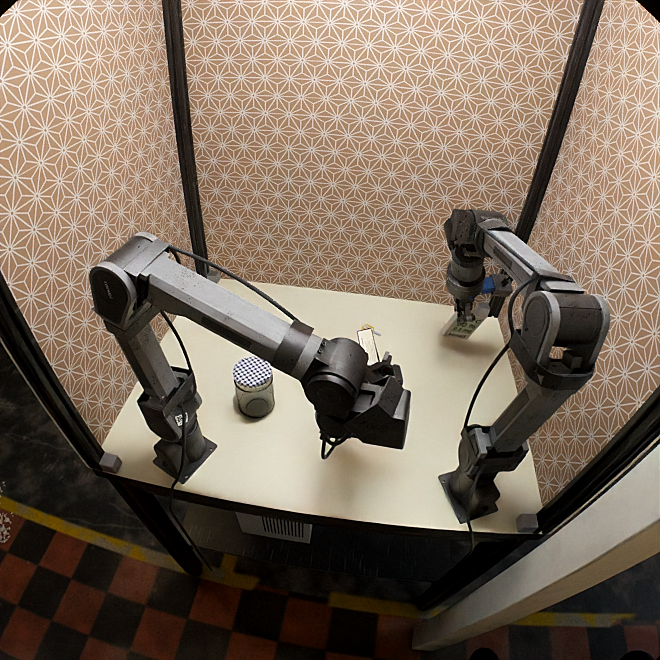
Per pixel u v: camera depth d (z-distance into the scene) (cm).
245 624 112.1
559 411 66.9
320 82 75.2
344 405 44.0
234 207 97.9
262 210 97.6
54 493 138.1
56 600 109.3
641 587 118.9
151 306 51.7
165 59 70.9
